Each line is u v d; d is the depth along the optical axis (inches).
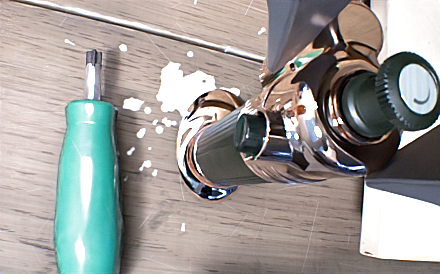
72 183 6.50
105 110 6.98
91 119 6.80
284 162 3.74
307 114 3.37
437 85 2.88
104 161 6.75
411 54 2.87
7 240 7.12
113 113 7.23
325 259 9.17
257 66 9.39
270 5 2.84
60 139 7.73
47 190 7.50
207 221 8.42
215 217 8.49
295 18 2.74
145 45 8.59
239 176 5.81
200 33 9.09
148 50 8.60
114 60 8.32
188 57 8.87
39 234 7.33
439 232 7.34
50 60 7.90
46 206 7.45
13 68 7.63
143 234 7.96
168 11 8.93
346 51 3.58
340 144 3.34
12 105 7.53
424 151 3.14
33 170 7.47
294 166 3.77
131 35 8.53
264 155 3.61
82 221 6.34
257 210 8.82
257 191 8.89
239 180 6.12
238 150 3.78
